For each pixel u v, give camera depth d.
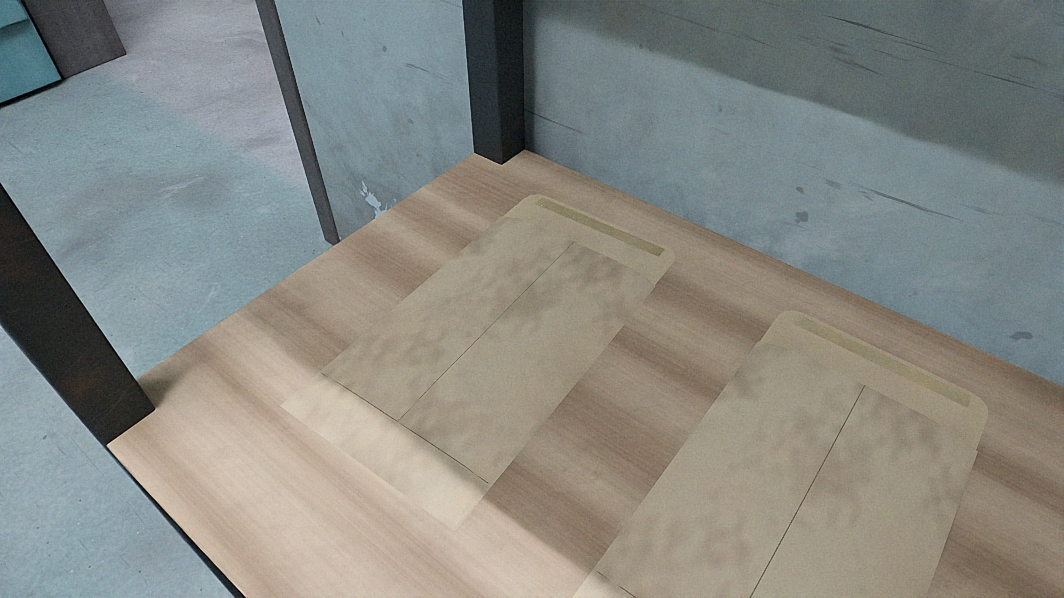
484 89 0.507
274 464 0.352
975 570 0.310
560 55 0.504
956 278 0.408
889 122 0.380
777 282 0.448
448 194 0.518
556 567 0.313
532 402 0.376
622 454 0.356
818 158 0.421
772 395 0.375
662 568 0.308
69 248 0.957
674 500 0.333
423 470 0.347
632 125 0.499
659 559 0.311
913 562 0.310
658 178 0.513
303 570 0.312
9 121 1.212
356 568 0.313
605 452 0.357
